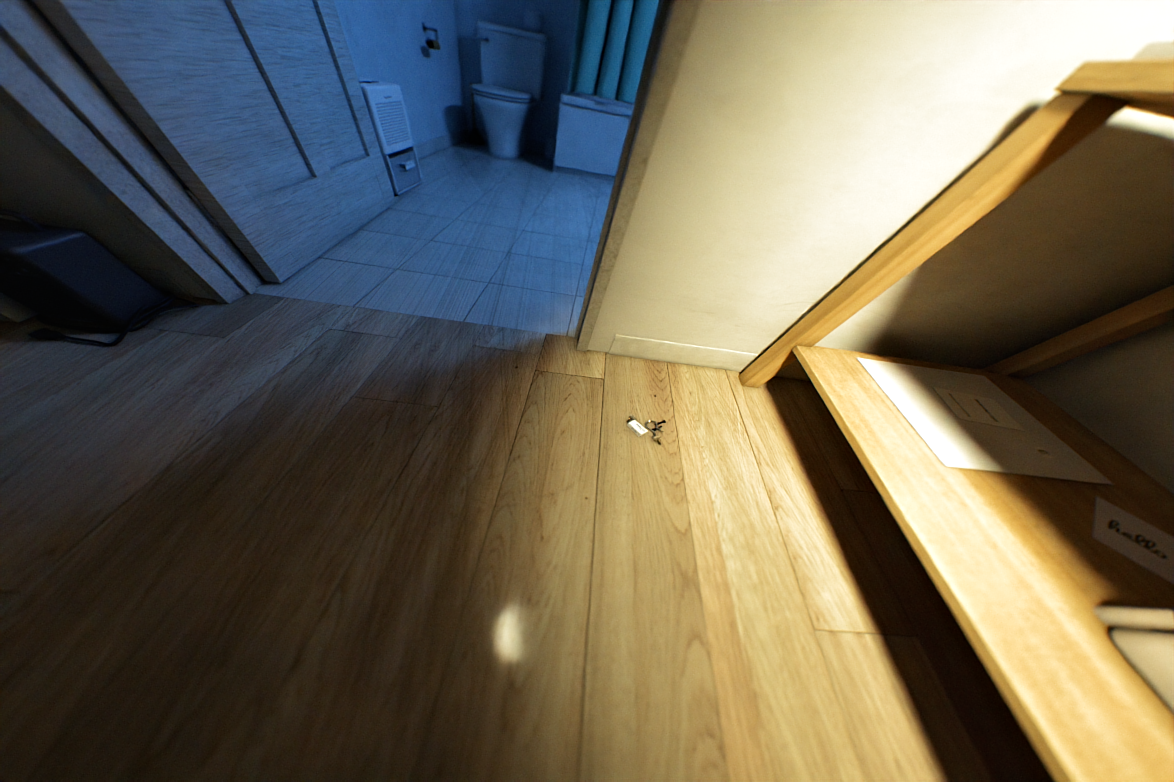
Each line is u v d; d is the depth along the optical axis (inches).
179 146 25.49
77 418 22.81
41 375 24.72
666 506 24.79
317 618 17.21
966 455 22.56
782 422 33.37
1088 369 29.08
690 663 18.23
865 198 21.35
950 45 15.30
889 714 17.96
